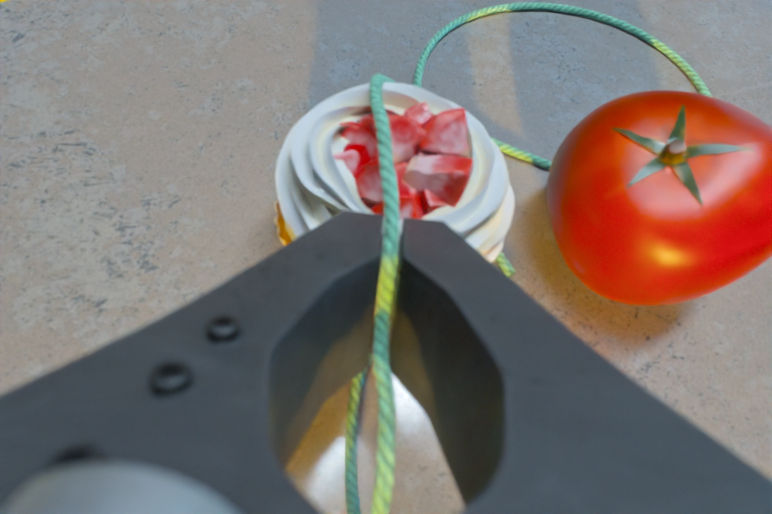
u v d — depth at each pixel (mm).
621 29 235
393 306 97
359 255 83
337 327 81
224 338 57
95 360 52
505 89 206
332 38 209
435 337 80
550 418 52
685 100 131
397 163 122
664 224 120
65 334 136
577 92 210
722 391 150
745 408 148
